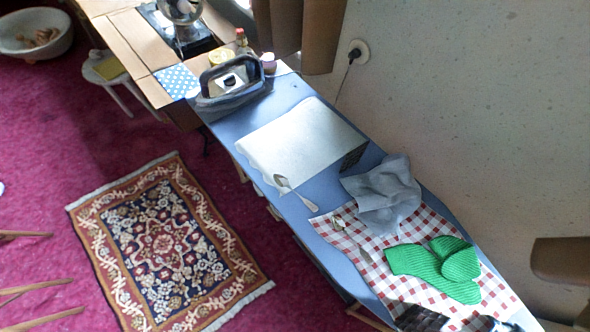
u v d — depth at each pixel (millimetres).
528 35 407
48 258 1326
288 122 717
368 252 561
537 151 508
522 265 743
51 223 1408
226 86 699
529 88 451
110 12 1078
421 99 658
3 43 1906
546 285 716
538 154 510
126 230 1386
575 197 505
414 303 513
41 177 1533
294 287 1275
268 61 761
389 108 778
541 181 540
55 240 1367
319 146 682
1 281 1275
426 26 529
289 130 706
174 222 1410
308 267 1318
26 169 1556
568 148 461
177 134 1682
